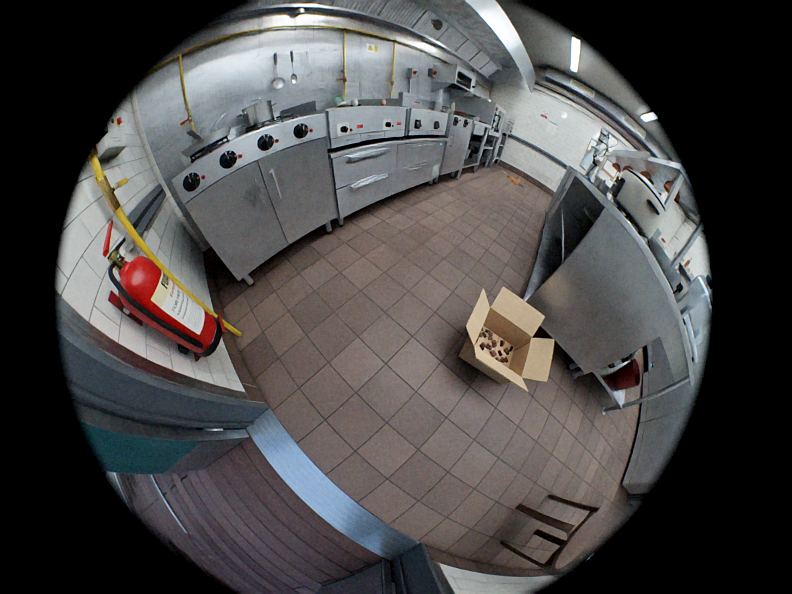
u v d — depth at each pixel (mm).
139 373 141
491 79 1402
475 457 616
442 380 831
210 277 1025
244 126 676
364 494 530
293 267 1173
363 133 865
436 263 1223
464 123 1320
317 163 825
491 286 1143
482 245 1363
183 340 320
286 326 950
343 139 817
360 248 1273
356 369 852
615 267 340
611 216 272
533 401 737
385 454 645
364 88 1014
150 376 175
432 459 628
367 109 734
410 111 916
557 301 676
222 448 467
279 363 840
